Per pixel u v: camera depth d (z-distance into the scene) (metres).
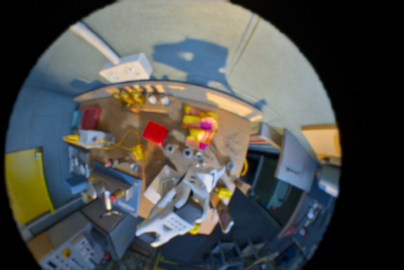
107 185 0.326
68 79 0.122
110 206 0.351
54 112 0.209
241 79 0.129
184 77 0.202
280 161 0.207
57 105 0.210
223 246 1.247
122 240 0.700
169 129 0.318
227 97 0.208
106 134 0.320
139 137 0.335
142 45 0.090
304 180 0.161
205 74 0.166
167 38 0.073
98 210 0.645
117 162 0.277
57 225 0.233
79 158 0.406
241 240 1.282
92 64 0.111
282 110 0.123
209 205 0.310
